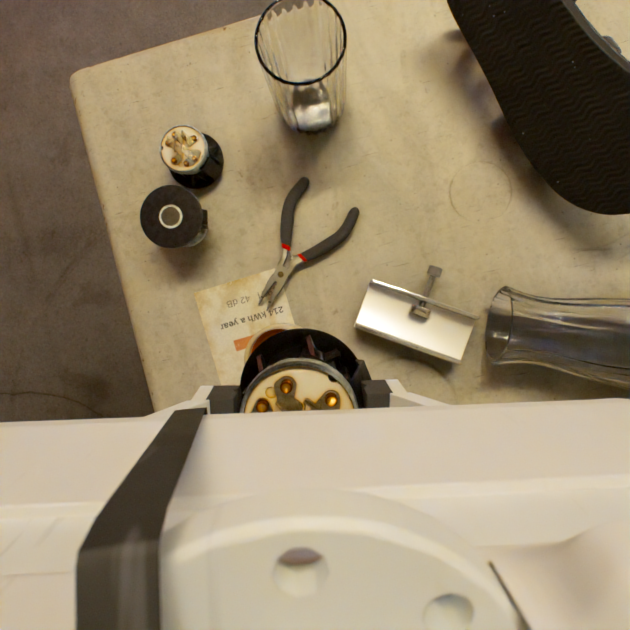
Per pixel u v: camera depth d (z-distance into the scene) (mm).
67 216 1301
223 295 400
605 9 380
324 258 395
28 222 1308
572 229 383
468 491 78
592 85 302
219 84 399
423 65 389
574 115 318
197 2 1273
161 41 1280
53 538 68
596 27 380
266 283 385
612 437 93
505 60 329
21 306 1312
